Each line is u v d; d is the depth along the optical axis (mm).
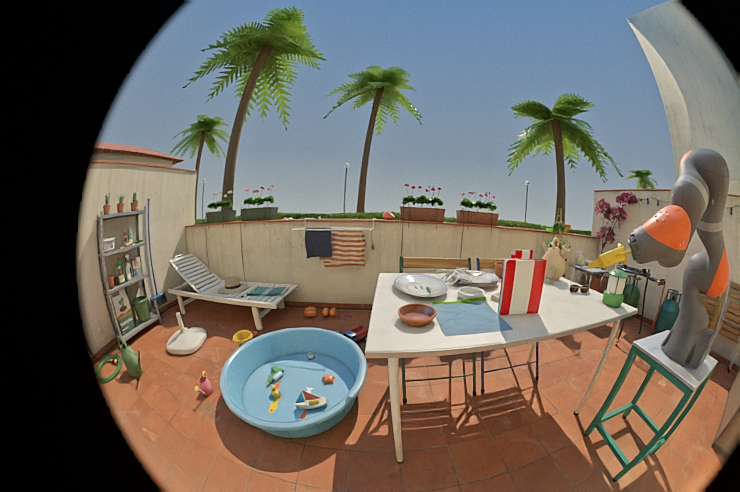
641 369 1115
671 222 303
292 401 916
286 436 661
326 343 1432
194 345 940
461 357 1598
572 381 1208
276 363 1198
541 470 594
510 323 664
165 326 961
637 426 621
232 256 1903
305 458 594
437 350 517
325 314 2030
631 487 265
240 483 285
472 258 2485
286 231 2017
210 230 1760
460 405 1097
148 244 917
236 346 1232
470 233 2421
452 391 1219
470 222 2422
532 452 714
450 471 657
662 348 504
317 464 584
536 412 988
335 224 2119
